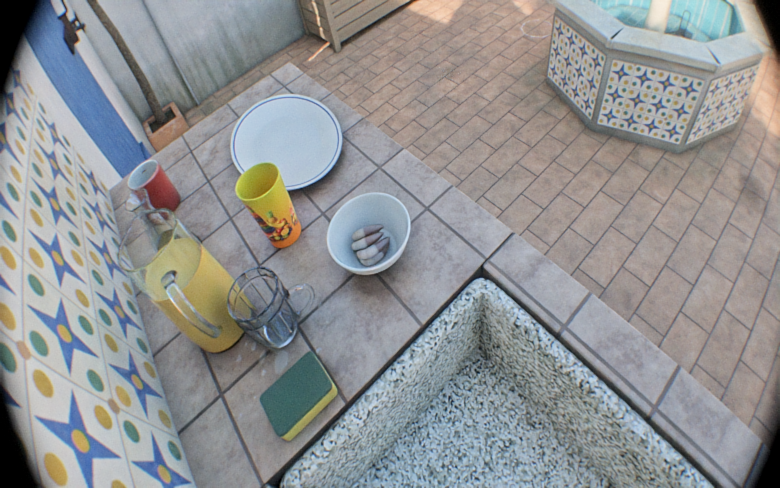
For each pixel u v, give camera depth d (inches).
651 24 74.42
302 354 22.40
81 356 16.01
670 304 55.24
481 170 77.52
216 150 35.63
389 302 23.34
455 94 93.26
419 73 101.14
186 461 19.75
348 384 20.93
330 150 31.49
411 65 104.05
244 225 29.26
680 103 64.15
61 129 31.95
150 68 99.43
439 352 22.74
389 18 122.70
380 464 25.29
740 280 54.70
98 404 15.19
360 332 22.56
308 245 27.02
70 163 28.47
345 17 111.14
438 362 23.57
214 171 33.84
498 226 25.11
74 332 16.53
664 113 67.11
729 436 15.77
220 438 20.32
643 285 57.83
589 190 70.04
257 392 21.53
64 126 33.33
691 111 63.92
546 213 68.83
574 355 20.07
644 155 72.49
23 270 14.66
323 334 22.90
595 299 21.14
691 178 67.42
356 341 22.28
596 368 19.16
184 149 36.87
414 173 29.22
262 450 19.64
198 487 18.97
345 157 31.67
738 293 53.65
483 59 99.96
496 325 23.71
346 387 20.86
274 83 40.67
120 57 92.57
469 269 23.67
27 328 12.94
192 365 23.18
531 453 24.04
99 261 24.22
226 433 20.44
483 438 25.11
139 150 73.28
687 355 50.59
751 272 54.95
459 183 76.56
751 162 66.87
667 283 57.18
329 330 22.98
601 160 73.62
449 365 25.51
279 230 25.85
